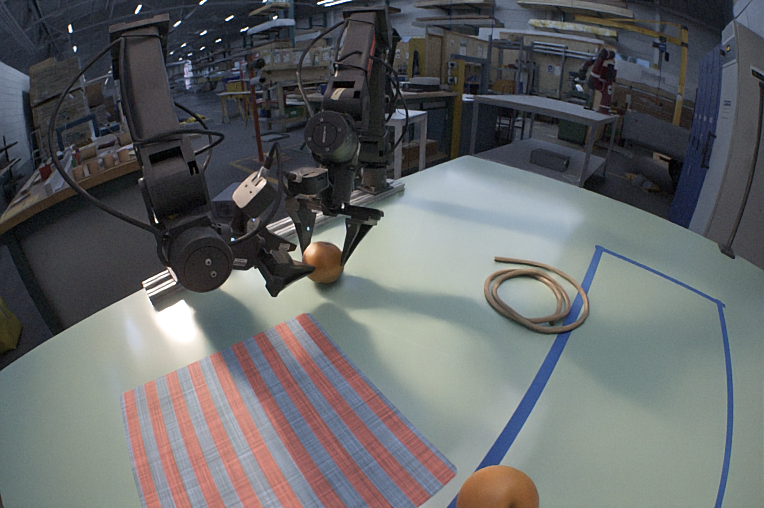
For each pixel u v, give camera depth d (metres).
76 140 3.884
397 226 0.700
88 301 1.068
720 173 0.999
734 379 0.286
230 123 7.392
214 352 0.399
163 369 0.366
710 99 1.361
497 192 0.881
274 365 0.384
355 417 0.327
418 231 0.681
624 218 0.765
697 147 1.628
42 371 0.317
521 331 0.432
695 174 1.702
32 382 0.293
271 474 0.266
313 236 0.665
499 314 0.464
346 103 0.465
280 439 0.300
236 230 0.385
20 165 4.503
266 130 6.056
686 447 0.234
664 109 6.169
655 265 0.566
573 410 0.317
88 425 0.271
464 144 3.614
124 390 0.328
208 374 0.365
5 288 1.655
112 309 0.457
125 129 1.689
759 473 0.123
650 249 0.623
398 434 0.309
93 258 1.042
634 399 0.313
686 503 0.172
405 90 2.830
